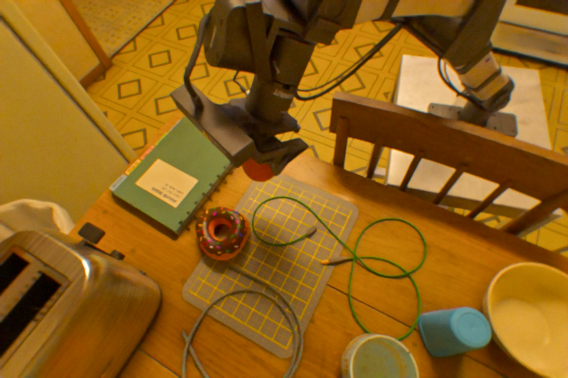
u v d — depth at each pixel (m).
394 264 0.529
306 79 1.819
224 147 0.324
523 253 0.527
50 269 0.362
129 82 1.898
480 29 0.401
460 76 0.539
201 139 0.663
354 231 0.564
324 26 0.300
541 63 1.766
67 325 0.341
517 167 0.478
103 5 2.316
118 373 0.465
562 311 0.459
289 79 0.356
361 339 0.419
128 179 0.625
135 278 0.447
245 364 0.474
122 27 2.171
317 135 1.619
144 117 1.753
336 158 0.629
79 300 0.348
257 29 0.291
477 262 0.525
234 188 0.622
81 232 0.414
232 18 0.284
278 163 0.458
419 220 0.567
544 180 0.471
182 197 0.597
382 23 2.020
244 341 0.489
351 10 0.311
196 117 0.343
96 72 1.907
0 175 0.947
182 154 0.647
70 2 1.624
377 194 0.597
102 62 1.911
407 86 0.803
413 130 0.512
